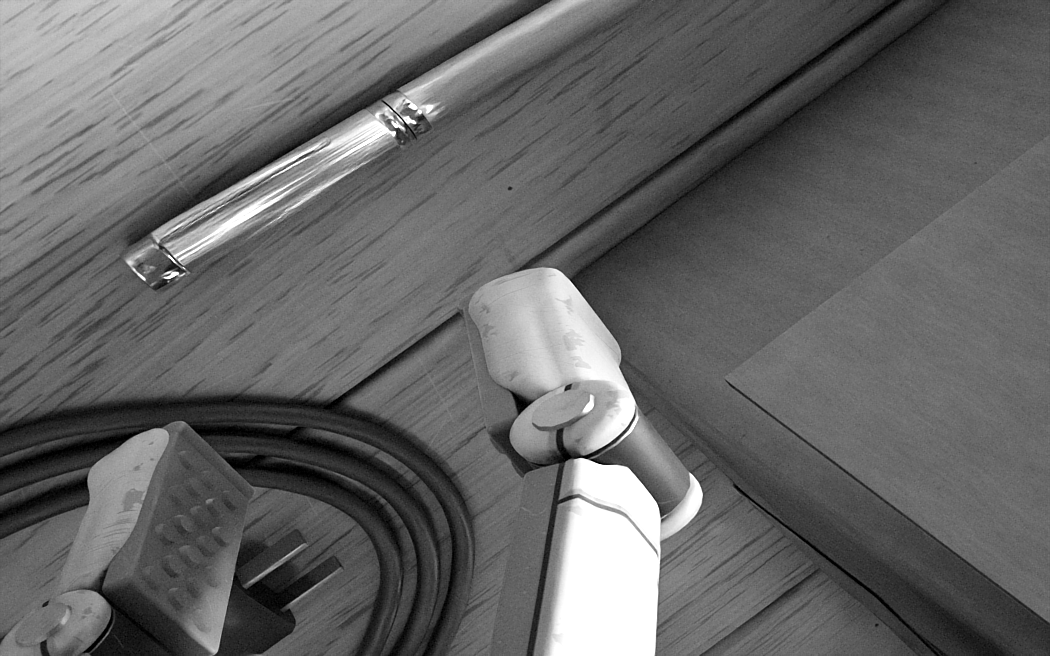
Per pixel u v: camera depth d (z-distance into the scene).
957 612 0.208
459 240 0.301
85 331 0.279
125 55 0.257
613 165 0.307
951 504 0.170
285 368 0.300
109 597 0.143
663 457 0.131
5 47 0.249
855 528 0.220
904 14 0.318
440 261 0.302
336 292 0.296
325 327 0.299
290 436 0.312
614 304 0.298
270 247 0.286
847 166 0.290
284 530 0.319
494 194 0.299
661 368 0.273
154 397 0.292
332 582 0.331
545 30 0.273
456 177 0.294
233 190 0.265
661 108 0.305
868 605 0.370
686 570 0.374
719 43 0.303
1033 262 0.183
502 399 0.140
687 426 0.306
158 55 0.260
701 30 0.300
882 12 0.319
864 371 0.184
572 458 0.126
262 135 0.274
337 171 0.270
